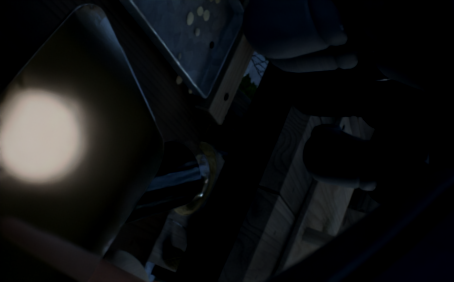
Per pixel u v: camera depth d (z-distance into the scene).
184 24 0.551
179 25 0.543
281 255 0.778
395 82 0.108
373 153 0.120
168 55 0.524
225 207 0.737
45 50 0.277
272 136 0.756
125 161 0.374
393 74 0.094
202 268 0.714
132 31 0.483
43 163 0.300
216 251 0.717
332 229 1.015
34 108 0.282
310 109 0.119
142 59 0.510
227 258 0.669
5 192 0.278
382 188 0.122
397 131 0.123
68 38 0.290
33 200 0.300
